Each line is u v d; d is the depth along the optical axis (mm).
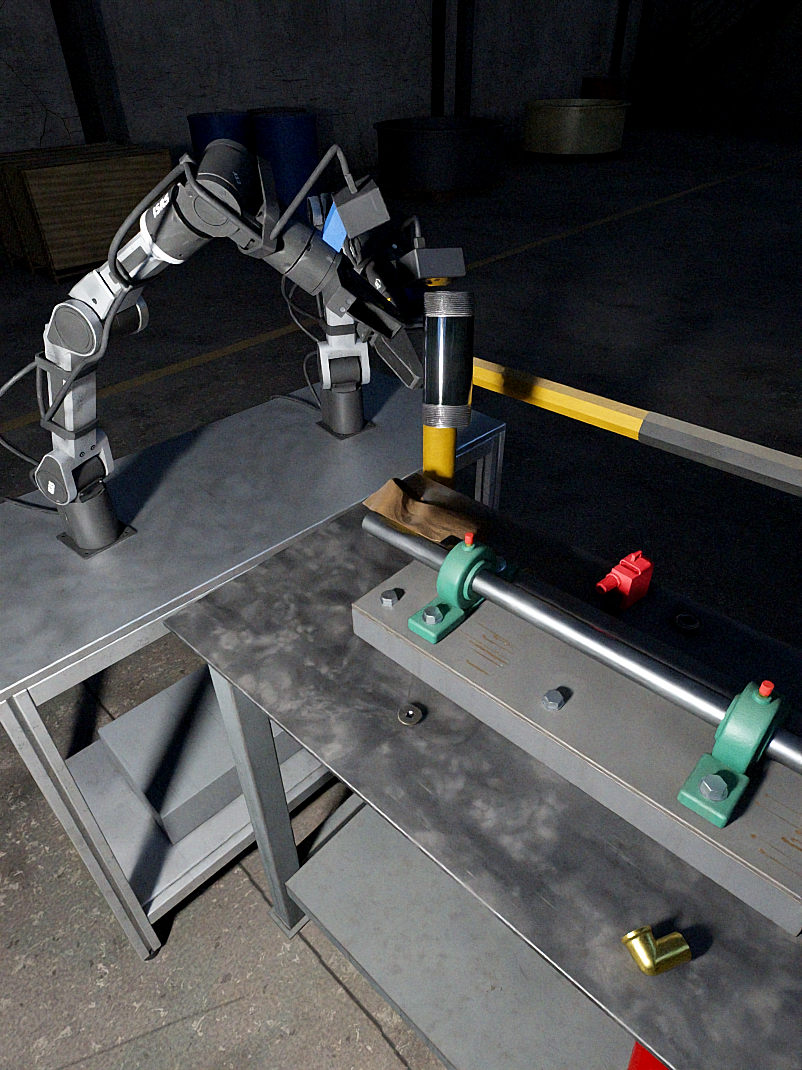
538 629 761
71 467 943
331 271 679
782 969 525
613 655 657
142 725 1419
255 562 1025
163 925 1332
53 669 853
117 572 995
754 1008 504
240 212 624
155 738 1391
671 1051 484
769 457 772
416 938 1138
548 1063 996
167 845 1310
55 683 867
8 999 1233
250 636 830
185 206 628
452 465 1165
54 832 1493
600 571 918
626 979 521
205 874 1289
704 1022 498
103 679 1851
